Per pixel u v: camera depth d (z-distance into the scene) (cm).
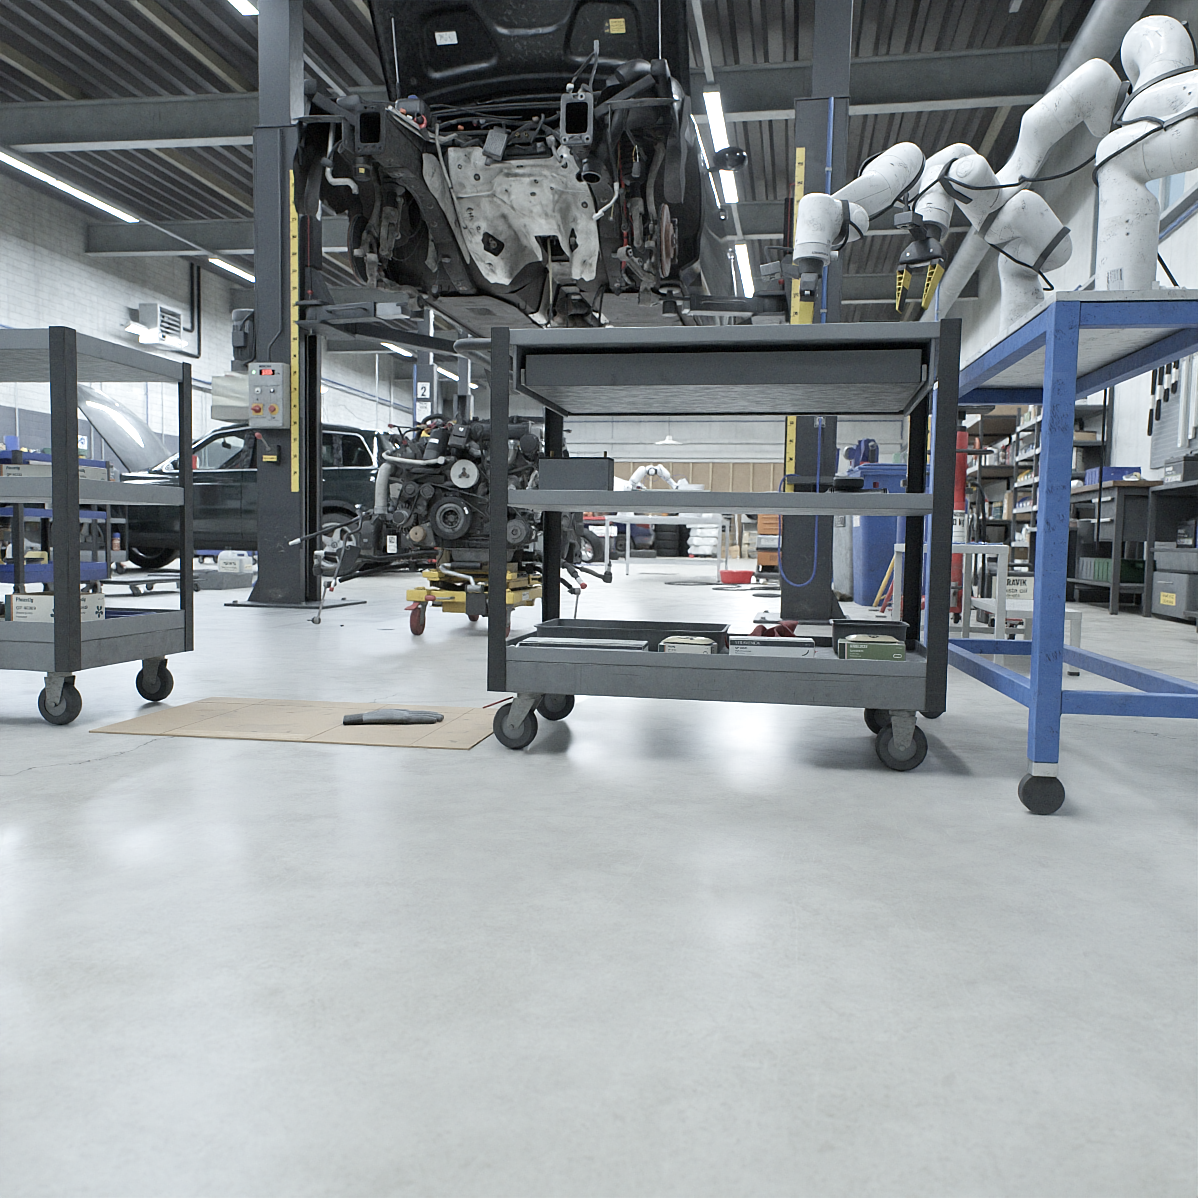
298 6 650.5
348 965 111.1
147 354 261.7
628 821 169.3
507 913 127.0
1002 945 120.3
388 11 559.3
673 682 212.5
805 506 205.9
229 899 130.5
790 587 600.8
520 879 139.7
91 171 1390.3
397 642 445.7
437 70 580.4
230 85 1124.2
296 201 505.5
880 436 2946.0
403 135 503.1
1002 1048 95.8
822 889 138.1
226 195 1419.9
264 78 644.5
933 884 141.2
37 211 1471.9
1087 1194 74.9
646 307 628.7
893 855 153.9
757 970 111.7
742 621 599.6
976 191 219.2
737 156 618.9
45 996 103.1
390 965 111.2
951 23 944.3
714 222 619.3
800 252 219.3
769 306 586.1
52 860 145.0
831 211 218.8
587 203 558.9
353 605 673.3
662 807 178.6
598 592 896.2
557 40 560.5
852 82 993.9
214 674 335.4
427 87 584.6
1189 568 765.0
